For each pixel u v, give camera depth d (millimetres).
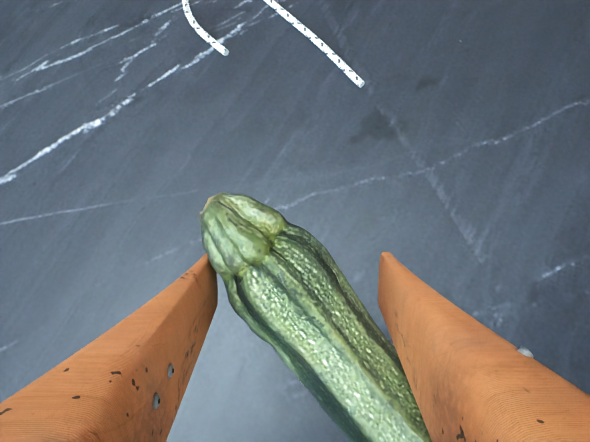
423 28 304
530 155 265
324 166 272
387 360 116
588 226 247
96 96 303
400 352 112
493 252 246
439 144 272
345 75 295
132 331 84
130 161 283
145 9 328
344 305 122
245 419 225
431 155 269
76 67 314
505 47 293
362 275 246
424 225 254
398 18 308
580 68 283
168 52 312
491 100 280
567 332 228
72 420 59
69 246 265
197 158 280
